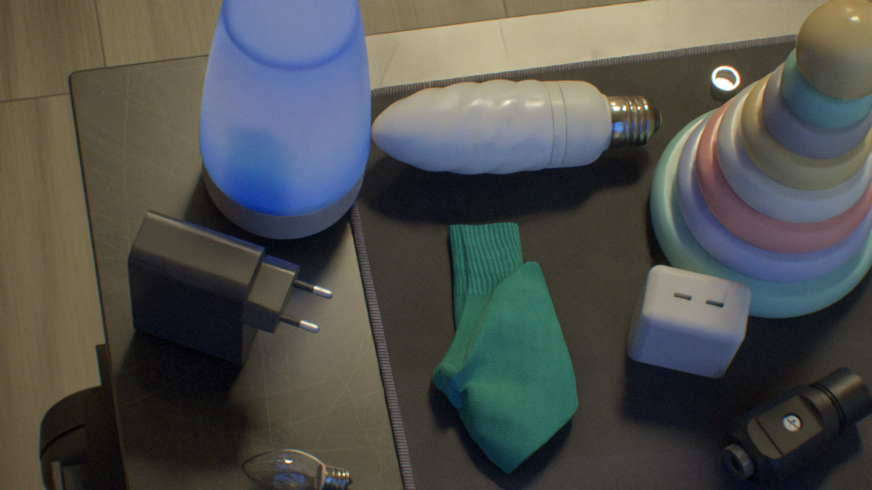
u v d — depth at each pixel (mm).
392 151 1070
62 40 1969
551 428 1021
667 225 1073
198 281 972
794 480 1040
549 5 2033
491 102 1066
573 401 1032
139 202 1079
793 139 983
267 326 982
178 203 1081
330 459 1027
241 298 971
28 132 1923
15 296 1851
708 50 1145
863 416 1038
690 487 1033
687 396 1055
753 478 1022
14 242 1874
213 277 971
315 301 1063
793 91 968
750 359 1067
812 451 1020
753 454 1012
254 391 1039
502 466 1021
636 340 1043
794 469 1020
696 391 1056
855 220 1037
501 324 1039
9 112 1931
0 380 1816
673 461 1039
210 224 1077
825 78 938
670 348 1040
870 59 930
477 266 1065
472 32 1141
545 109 1068
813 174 996
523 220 1090
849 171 1001
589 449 1038
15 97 1938
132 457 1019
